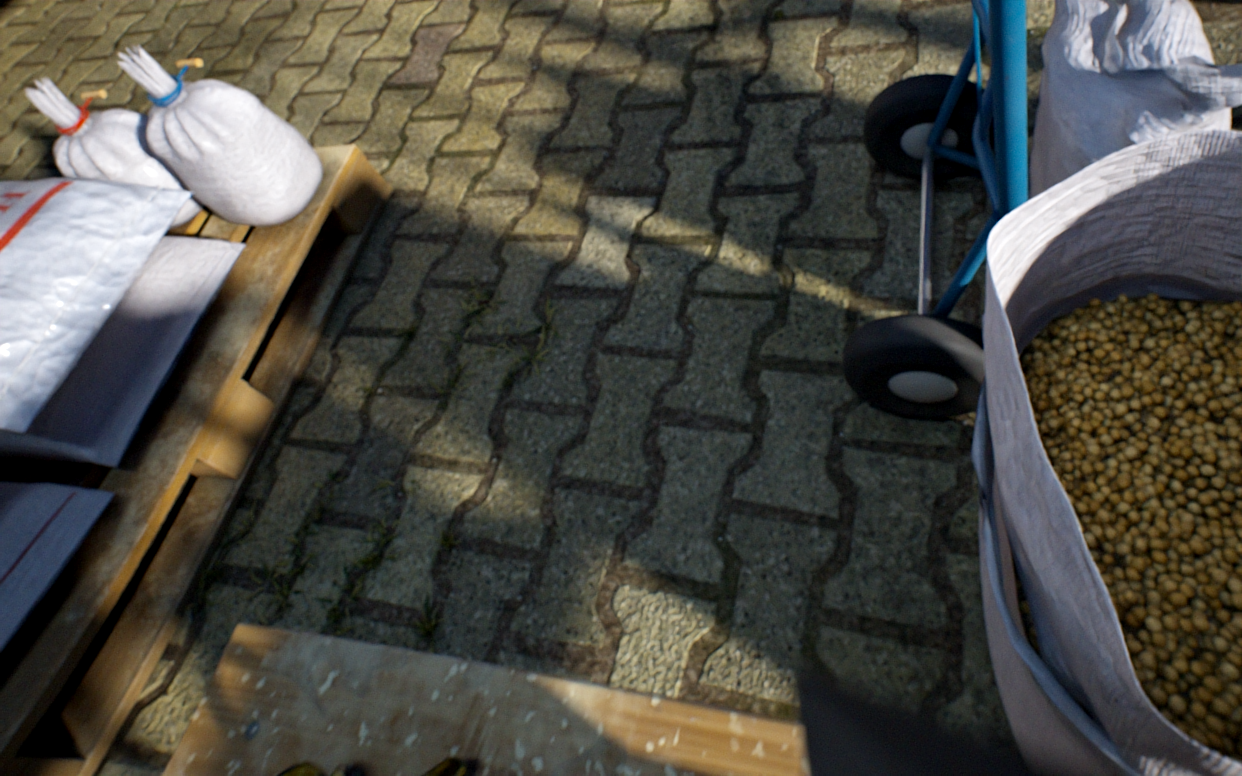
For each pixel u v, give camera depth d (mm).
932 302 1270
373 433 1481
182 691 1309
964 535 1064
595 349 1429
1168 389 618
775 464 1199
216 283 1556
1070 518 441
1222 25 1394
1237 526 559
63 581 1324
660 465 1260
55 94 1637
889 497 1121
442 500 1351
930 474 1121
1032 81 1455
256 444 1524
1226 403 597
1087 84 889
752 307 1369
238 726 404
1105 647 422
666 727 341
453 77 2065
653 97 1769
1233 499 572
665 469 1253
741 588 1115
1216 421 601
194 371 1513
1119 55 912
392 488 1400
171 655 1357
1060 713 523
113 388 1415
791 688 1028
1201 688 515
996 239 554
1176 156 558
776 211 1473
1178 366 623
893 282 1311
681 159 1630
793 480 1177
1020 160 811
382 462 1437
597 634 1143
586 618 1161
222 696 416
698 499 1206
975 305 1245
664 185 1608
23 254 1336
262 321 1542
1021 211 552
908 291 1293
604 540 1218
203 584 1407
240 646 429
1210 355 628
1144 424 614
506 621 1199
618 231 1572
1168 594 548
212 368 1502
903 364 1042
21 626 1299
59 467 1479
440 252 1703
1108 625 417
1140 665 530
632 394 1348
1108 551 573
